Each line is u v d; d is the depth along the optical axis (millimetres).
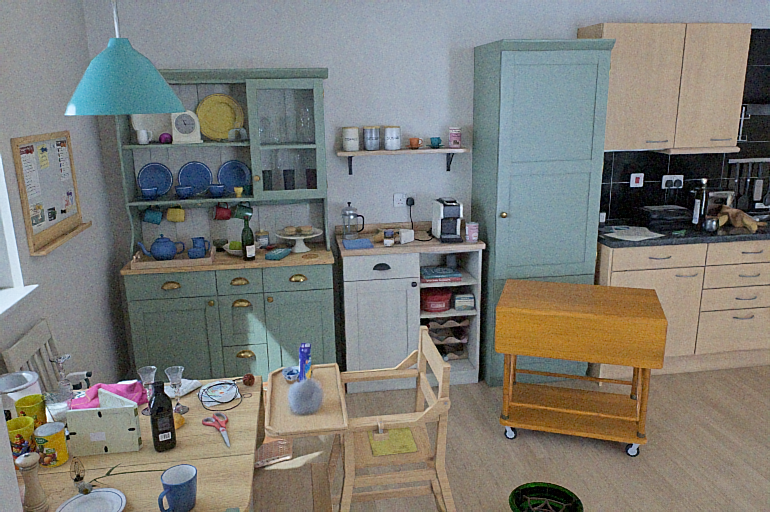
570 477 2853
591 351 2880
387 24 3589
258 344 3486
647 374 2867
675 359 3858
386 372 2299
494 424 3322
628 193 4079
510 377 3207
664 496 2708
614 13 3775
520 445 3119
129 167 3444
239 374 3521
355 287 3498
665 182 4090
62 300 2821
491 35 3695
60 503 1557
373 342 3608
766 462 2943
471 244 3529
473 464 2965
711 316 3737
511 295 3133
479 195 3740
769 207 4265
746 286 3728
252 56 3521
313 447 3132
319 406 2022
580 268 3604
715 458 2981
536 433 3227
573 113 3370
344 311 3560
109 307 3509
